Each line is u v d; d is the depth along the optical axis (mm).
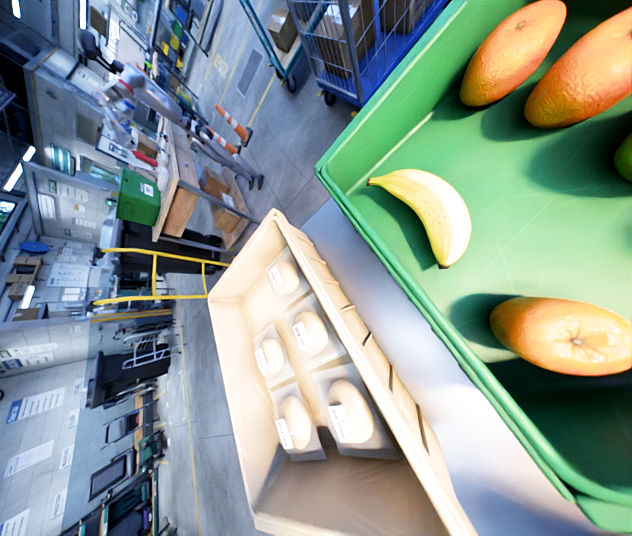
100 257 855
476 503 152
